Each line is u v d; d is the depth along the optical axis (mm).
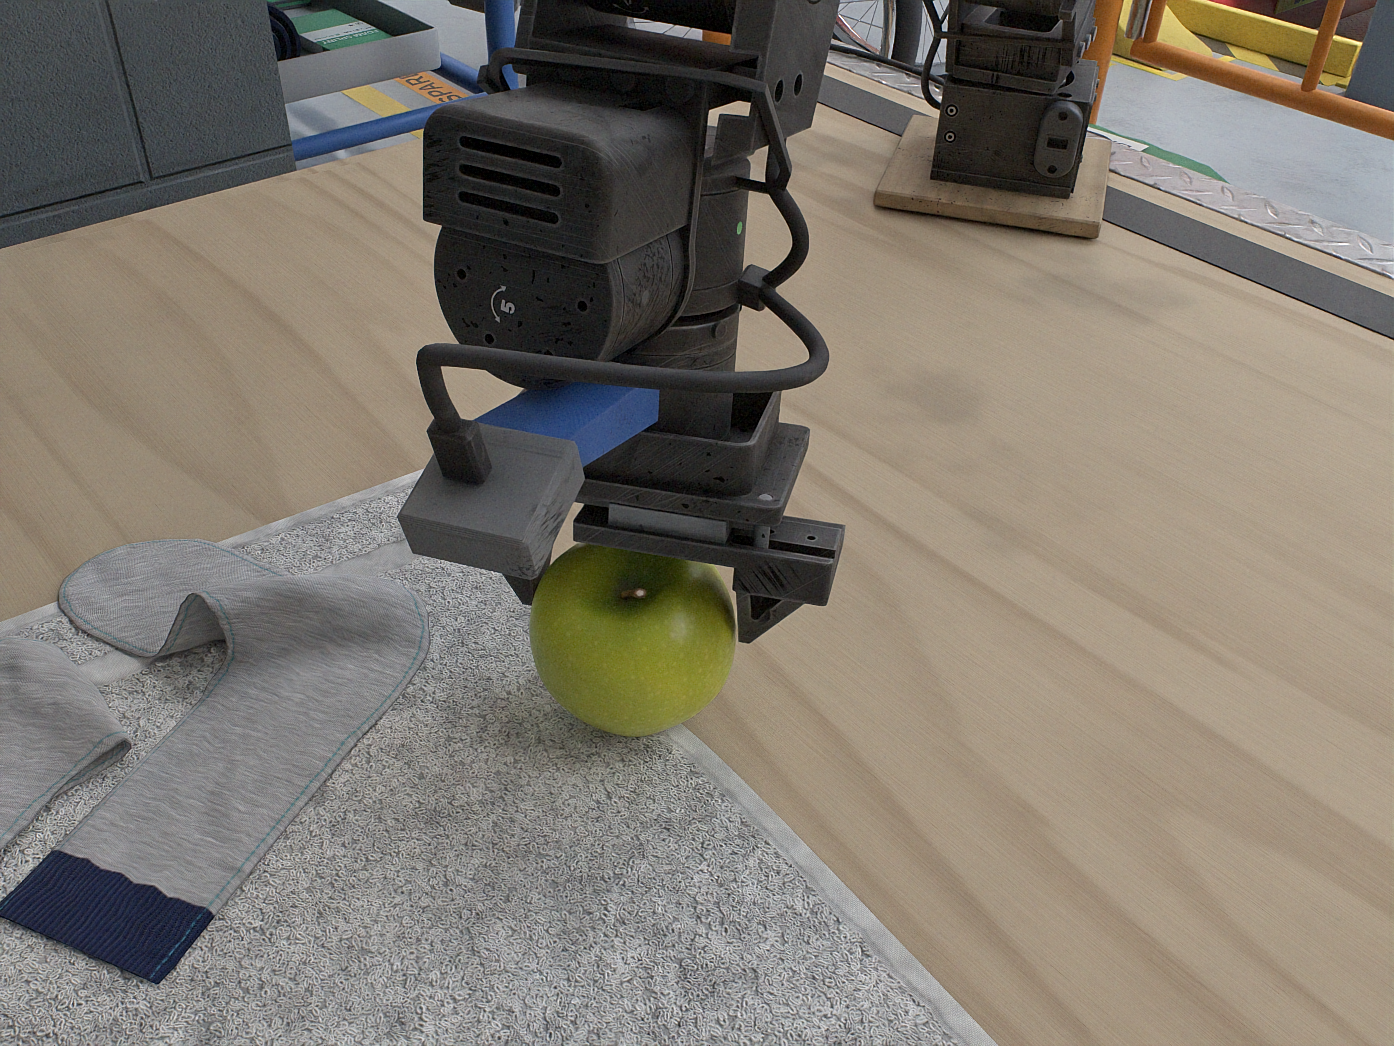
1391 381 707
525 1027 388
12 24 898
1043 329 744
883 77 1073
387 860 435
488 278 342
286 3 2108
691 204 355
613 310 330
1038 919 427
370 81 1857
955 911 429
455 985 398
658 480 412
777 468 429
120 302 743
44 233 982
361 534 573
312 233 820
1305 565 578
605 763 471
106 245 800
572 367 291
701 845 443
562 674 444
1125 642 535
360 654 509
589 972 403
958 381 696
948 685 513
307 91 1802
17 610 535
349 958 405
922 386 691
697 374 301
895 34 1842
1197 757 486
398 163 912
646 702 440
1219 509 610
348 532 574
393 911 419
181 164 1025
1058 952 417
